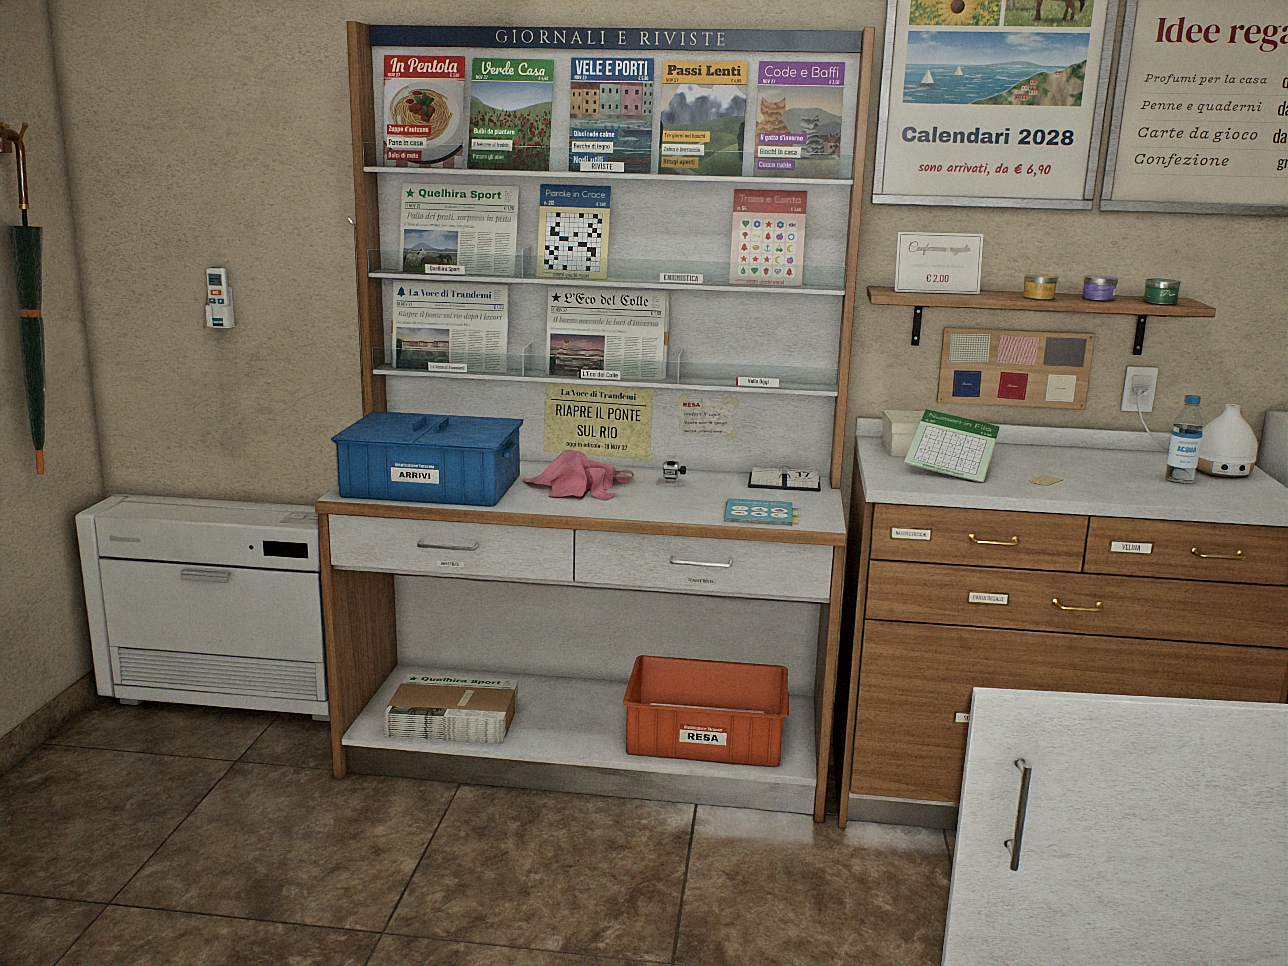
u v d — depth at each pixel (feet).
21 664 10.248
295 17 9.860
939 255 9.441
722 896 8.654
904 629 8.917
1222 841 5.261
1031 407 9.998
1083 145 9.331
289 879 8.734
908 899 8.669
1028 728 5.174
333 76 9.959
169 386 10.972
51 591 10.616
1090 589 8.640
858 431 10.190
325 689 10.897
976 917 5.471
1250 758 5.134
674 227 9.881
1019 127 9.354
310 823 9.445
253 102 10.110
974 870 5.400
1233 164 9.229
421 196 10.039
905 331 9.952
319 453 10.970
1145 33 9.045
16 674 10.188
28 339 9.780
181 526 10.603
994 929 5.482
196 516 10.776
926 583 8.790
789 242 9.699
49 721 10.657
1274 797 5.179
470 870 8.892
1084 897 5.397
